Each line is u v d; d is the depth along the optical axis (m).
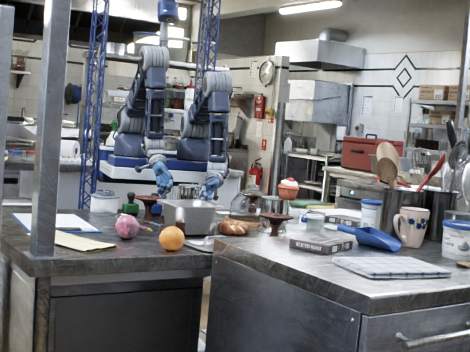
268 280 1.594
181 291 2.050
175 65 4.285
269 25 11.591
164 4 2.783
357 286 1.382
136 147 2.672
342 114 9.700
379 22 9.347
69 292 1.850
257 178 7.906
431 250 1.900
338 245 1.746
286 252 1.693
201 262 1.820
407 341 1.319
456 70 8.191
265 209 2.272
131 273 1.750
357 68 9.703
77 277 1.668
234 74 8.572
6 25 1.508
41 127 1.555
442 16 8.394
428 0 8.592
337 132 9.494
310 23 10.645
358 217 2.699
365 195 4.392
